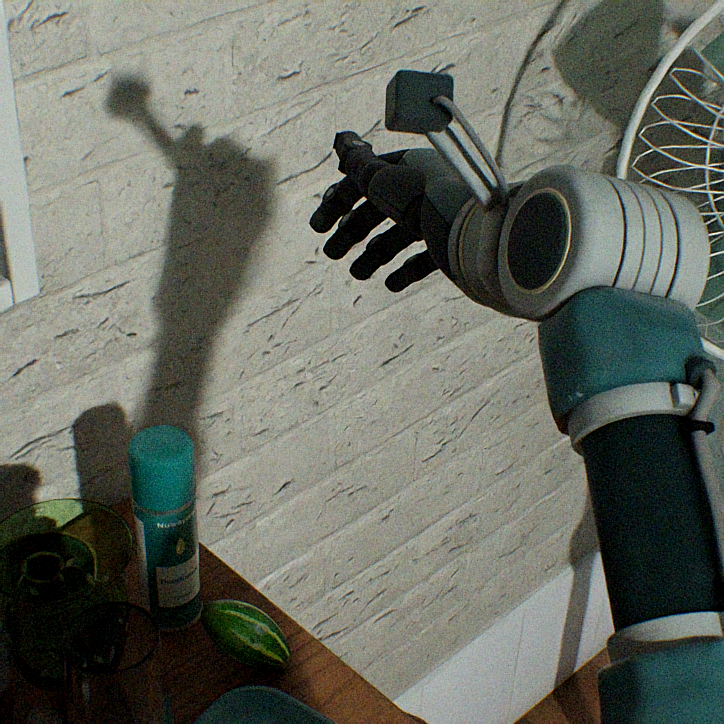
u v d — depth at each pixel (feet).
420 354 4.595
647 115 4.971
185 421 3.882
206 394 3.892
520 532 5.732
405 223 2.314
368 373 4.422
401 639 5.398
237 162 3.568
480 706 6.165
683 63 4.975
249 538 4.357
